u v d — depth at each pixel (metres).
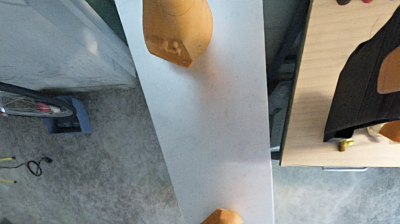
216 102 0.526
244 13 0.430
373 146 0.549
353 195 1.342
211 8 0.435
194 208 0.708
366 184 1.292
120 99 1.279
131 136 1.392
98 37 0.853
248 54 0.464
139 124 1.340
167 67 0.504
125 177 1.571
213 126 0.558
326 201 1.395
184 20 0.368
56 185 1.730
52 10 0.633
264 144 0.559
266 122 0.530
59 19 0.660
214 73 0.494
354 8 0.424
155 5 0.375
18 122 1.483
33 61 0.887
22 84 1.171
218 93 0.515
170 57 0.486
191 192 0.677
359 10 0.424
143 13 0.413
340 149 0.559
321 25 0.445
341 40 0.452
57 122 1.418
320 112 0.529
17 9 0.573
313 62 0.480
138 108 1.289
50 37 0.708
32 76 1.054
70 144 1.504
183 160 0.624
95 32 0.824
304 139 0.569
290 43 0.664
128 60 1.067
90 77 1.070
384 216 1.380
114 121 1.358
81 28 0.756
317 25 0.446
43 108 1.247
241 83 0.495
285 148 0.589
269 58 0.866
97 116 1.361
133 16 0.464
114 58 0.976
